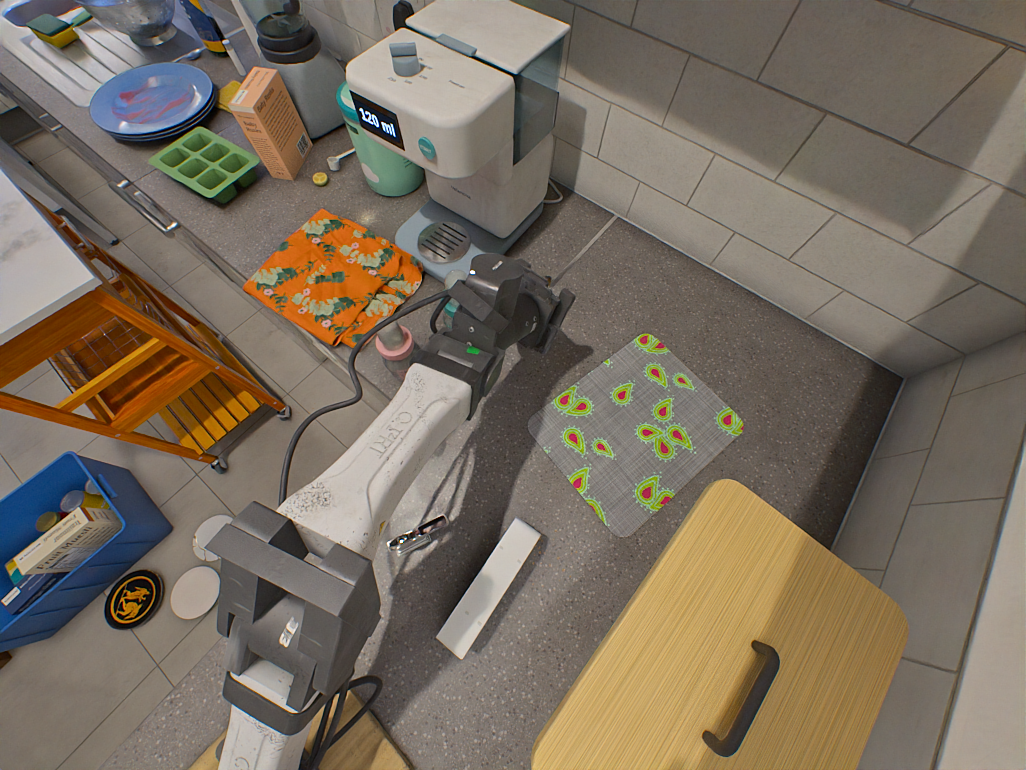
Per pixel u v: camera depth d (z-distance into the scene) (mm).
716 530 383
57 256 786
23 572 1067
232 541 219
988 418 471
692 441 606
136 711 1183
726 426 616
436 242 715
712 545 377
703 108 559
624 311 702
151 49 1005
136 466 1475
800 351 675
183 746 453
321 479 261
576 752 314
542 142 633
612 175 735
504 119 499
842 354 674
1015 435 428
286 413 1520
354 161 846
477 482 578
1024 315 498
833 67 446
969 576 375
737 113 537
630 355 664
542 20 514
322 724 345
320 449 1511
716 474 588
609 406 627
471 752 455
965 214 464
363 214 785
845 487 583
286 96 758
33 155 2133
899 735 341
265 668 266
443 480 578
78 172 2086
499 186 610
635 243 766
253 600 234
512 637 501
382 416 309
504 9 523
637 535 552
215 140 807
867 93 443
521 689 479
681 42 519
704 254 732
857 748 318
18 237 804
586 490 574
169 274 1830
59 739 1155
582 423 615
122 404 1086
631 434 609
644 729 320
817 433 616
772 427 619
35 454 1487
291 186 813
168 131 830
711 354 670
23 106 1168
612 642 344
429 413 320
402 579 525
